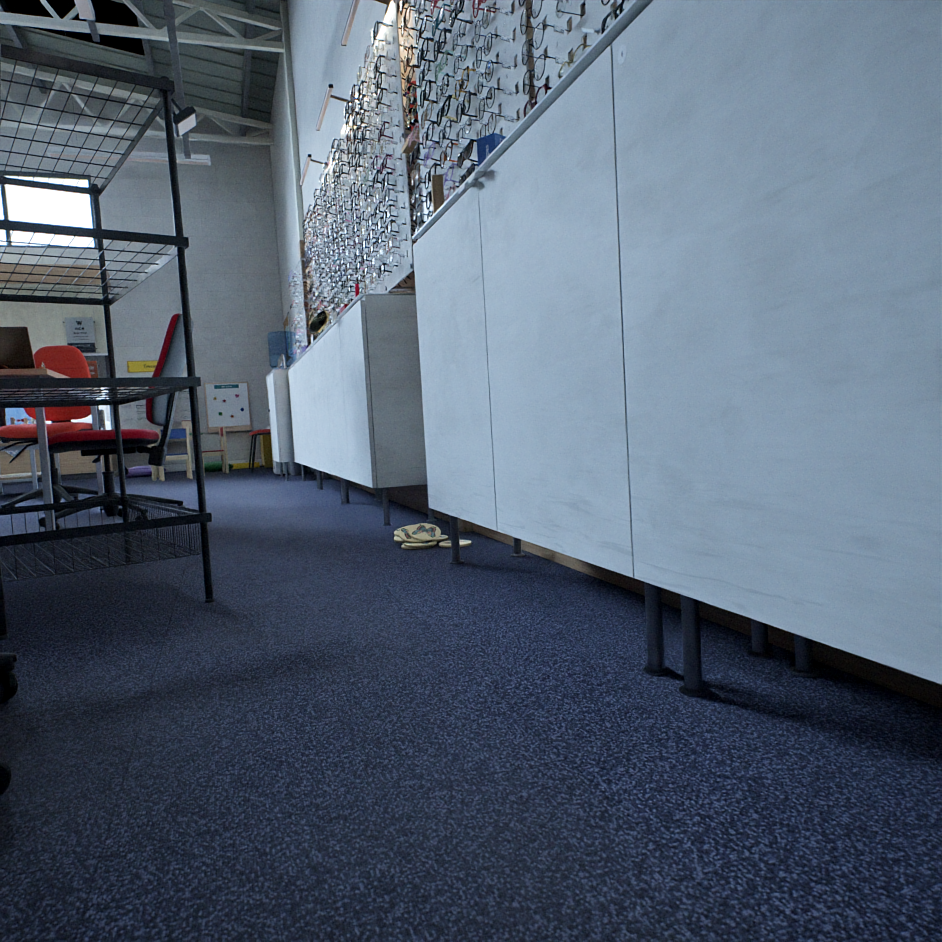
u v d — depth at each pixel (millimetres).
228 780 930
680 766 897
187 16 7042
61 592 2187
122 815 863
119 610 1905
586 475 1274
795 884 671
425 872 716
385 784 893
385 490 3225
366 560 2406
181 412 9862
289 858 753
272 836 796
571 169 1247
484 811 819
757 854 717
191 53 8386
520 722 1050
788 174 790
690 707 1071
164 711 1179
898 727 976
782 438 824
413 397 3206
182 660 1442
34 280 8973
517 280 1499
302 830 804
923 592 673
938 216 635
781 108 794
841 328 737
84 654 1528
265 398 10275
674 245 988
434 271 2048
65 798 914
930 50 634
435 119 2571
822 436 770
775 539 846
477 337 1752
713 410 934
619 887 678
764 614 873
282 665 1371
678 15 949
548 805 824
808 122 760
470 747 980
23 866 775
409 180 3430
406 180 2995
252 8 7092
